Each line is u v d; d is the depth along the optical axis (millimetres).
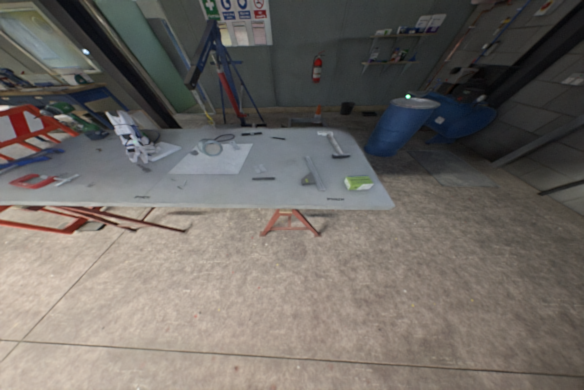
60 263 1067
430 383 646
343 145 821
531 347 714
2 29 2339
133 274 1000
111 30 2299
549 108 1395
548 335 741
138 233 1227
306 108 3299
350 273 968
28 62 2691
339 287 913
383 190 559
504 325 771
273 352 725
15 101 1972
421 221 1235
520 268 961
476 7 1978
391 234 1158
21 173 710
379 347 728
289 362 701
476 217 1248
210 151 812
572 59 1282
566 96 1308
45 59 3881
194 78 1246
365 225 1222
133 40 2572
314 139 885
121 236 1212
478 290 883
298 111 3368
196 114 3512
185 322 815
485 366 676
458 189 1491
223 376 676
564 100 1318
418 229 1183
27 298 917
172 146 840
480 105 1654
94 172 699
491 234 1135
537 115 1464
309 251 1080
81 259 1084
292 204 522
